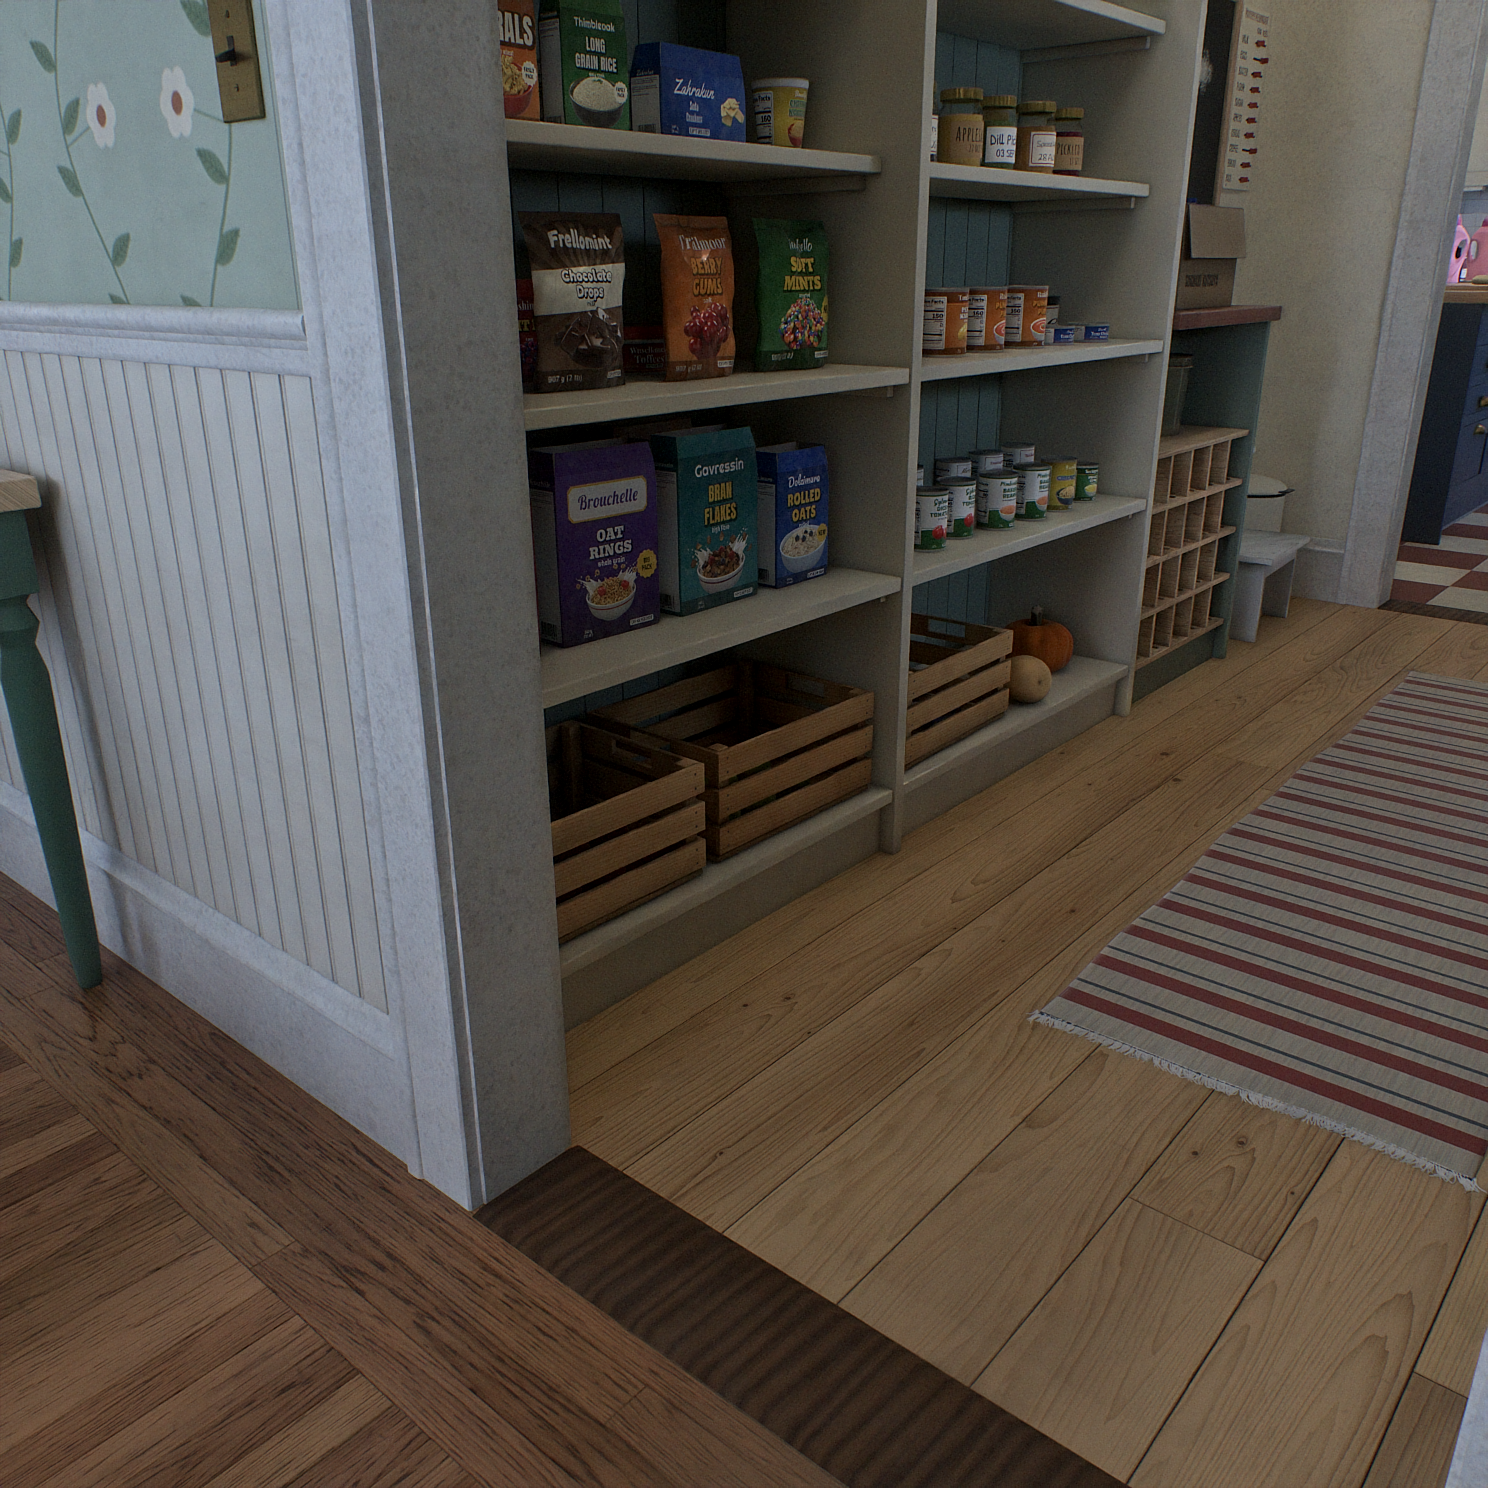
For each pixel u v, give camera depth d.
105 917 1.971
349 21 1.020
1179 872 2.238
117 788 1.829
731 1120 1.595
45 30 1.377
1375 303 3.727
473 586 1.235
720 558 1.924
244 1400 1.205
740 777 2.196
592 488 1.701
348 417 1.170
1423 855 2.286
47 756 1.758
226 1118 1.603
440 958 1.329
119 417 1.505
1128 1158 1.523
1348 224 3.717
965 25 2.428
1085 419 2.866
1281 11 3.680
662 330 1.887
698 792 1.885
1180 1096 1.636
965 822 2.444
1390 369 3.731
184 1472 1.132
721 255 1.792
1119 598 2.930
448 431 1.173
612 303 1.671
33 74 1.422
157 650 1.613
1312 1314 1.295
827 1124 1.586
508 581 1.268
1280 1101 1.617
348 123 1.054
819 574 2.128
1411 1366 1.234
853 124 1.955
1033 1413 1.185
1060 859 2.290
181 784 1.677
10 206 1.550
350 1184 1.487
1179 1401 1.198
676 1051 1.735
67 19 1.341
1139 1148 1.540
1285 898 2.134
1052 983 1.894
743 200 2.128
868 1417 1.177
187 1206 1.453
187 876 1.749
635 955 1.857
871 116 1.931
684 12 1.984
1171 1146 1.543
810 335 1.969
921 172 1.907
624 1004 1.847
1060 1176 1.493
